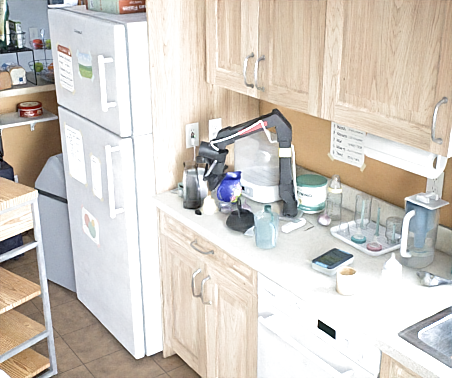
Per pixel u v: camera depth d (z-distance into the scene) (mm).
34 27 5544
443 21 1917
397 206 2640
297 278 2306
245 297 2610
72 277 3950
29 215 2956
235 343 2757
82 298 3787
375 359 2035
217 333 2881
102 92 2802
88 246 3520
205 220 2767
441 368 1835
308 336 2301
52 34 3275
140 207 3046
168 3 2791
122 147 2901
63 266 3976
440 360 1863
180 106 2981
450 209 2436
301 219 2712
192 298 2994
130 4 3023
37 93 4632
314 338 2275
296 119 3044
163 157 3010
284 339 2319
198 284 2911
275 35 2549
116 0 2987
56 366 3269
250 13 2639
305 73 2456
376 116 2206
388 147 2282
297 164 3110
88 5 3163
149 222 3101
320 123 2916
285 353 2443
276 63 2577
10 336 3139
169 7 2800
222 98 3106
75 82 3170
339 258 2373
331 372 2140
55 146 4829
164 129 2968
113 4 3012
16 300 3021
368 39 2163
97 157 3151
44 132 4747
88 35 2928
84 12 3074
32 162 4762
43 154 4793
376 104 2199
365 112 2243
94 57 2928
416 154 2191
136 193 3025
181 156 3067
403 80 2081
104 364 3346
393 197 2655
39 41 4557
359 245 2493
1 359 2983
